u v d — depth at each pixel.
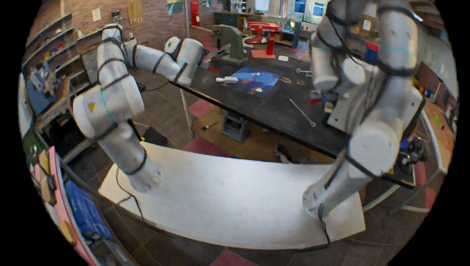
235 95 1.106
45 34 1.203
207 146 1.678
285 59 1.748
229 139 1.544
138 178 0.451
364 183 0.277
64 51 1.959
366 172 0.242
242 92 1.140
